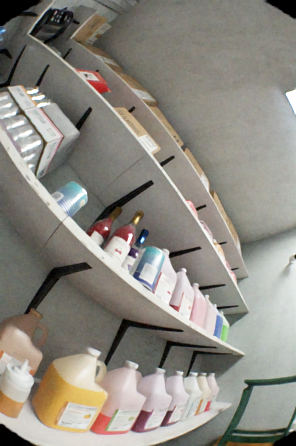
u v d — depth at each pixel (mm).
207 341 521
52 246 333
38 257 466
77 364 226
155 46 666
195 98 942
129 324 609
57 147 425
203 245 732
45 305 422
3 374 76
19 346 188
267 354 654
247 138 1005
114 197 725
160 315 388
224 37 431
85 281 416
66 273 385
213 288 965
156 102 957
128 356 571
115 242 458
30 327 255
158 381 336
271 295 1032
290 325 696
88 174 682
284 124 765
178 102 1011
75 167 678
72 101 443
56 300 462
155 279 352
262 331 846
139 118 784
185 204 618
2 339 163
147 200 671
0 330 183
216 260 771
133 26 503
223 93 830
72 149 553
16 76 326
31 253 449
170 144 842
